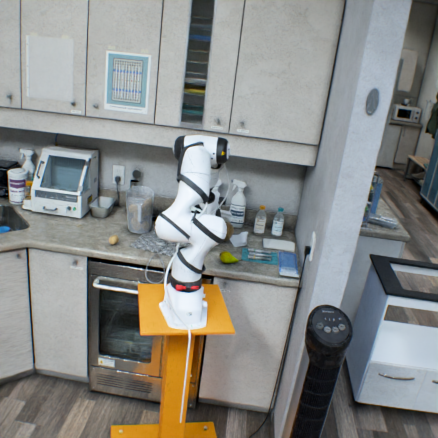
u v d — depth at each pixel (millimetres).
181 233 1594
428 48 8182
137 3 2039
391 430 2469
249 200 2672
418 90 8467
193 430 2332
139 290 1847
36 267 2260
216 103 2163
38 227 2341
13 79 2224
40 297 2323
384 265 2617
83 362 2444
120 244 2265
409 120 8271
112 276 2217
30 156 2642
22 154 2638
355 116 1556
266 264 2234
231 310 2224
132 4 2043
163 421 1925
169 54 2106
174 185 2689
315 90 2093
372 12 1433
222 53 2079
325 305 1723
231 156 2590
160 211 2657
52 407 2376
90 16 2080
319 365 1641
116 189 2737
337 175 1664
